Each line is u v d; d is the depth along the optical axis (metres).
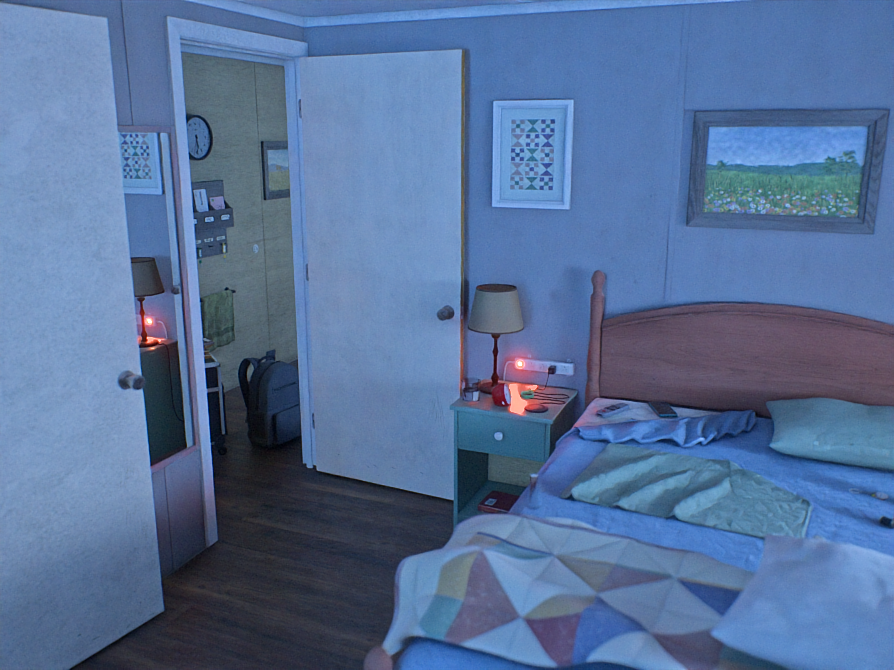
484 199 3.435
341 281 3.714
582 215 3.283
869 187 2.833
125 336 2.558
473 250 3.508
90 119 2.358
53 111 2.256
